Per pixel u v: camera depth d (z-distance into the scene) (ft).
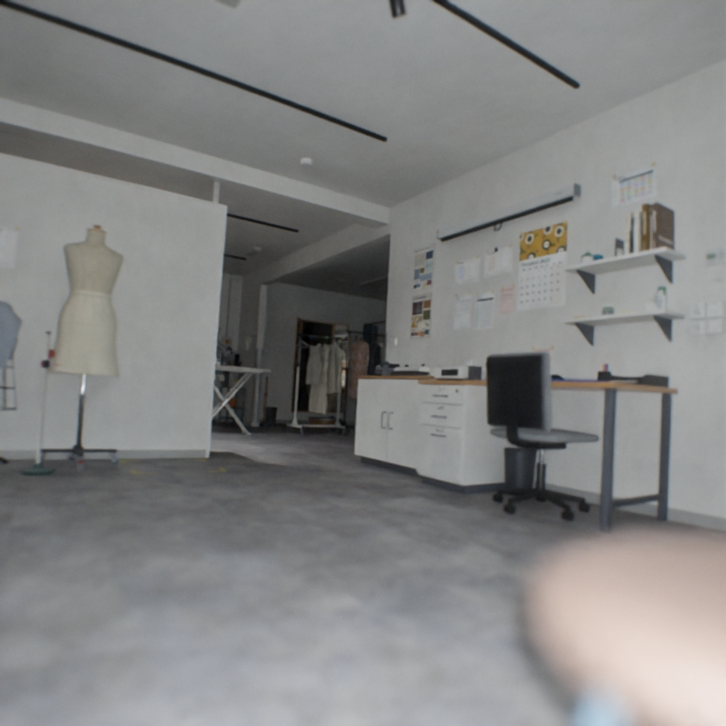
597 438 9.514
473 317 13.948
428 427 11.882
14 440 11.828
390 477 12.744
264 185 15.180
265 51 9.650
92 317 11.374
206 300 14.401
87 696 3.122
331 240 21.049
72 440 12.512
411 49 9.382
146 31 9.167
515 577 5.864
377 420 14.352
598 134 11.090
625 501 8.441
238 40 9.356
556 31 8.629
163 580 5.164
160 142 13.545
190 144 13.655
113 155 13.240
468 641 4.224
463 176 14.677
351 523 7.985
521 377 9.202
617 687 0.835
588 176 11.244
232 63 10.063
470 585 5.544
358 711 3.184
